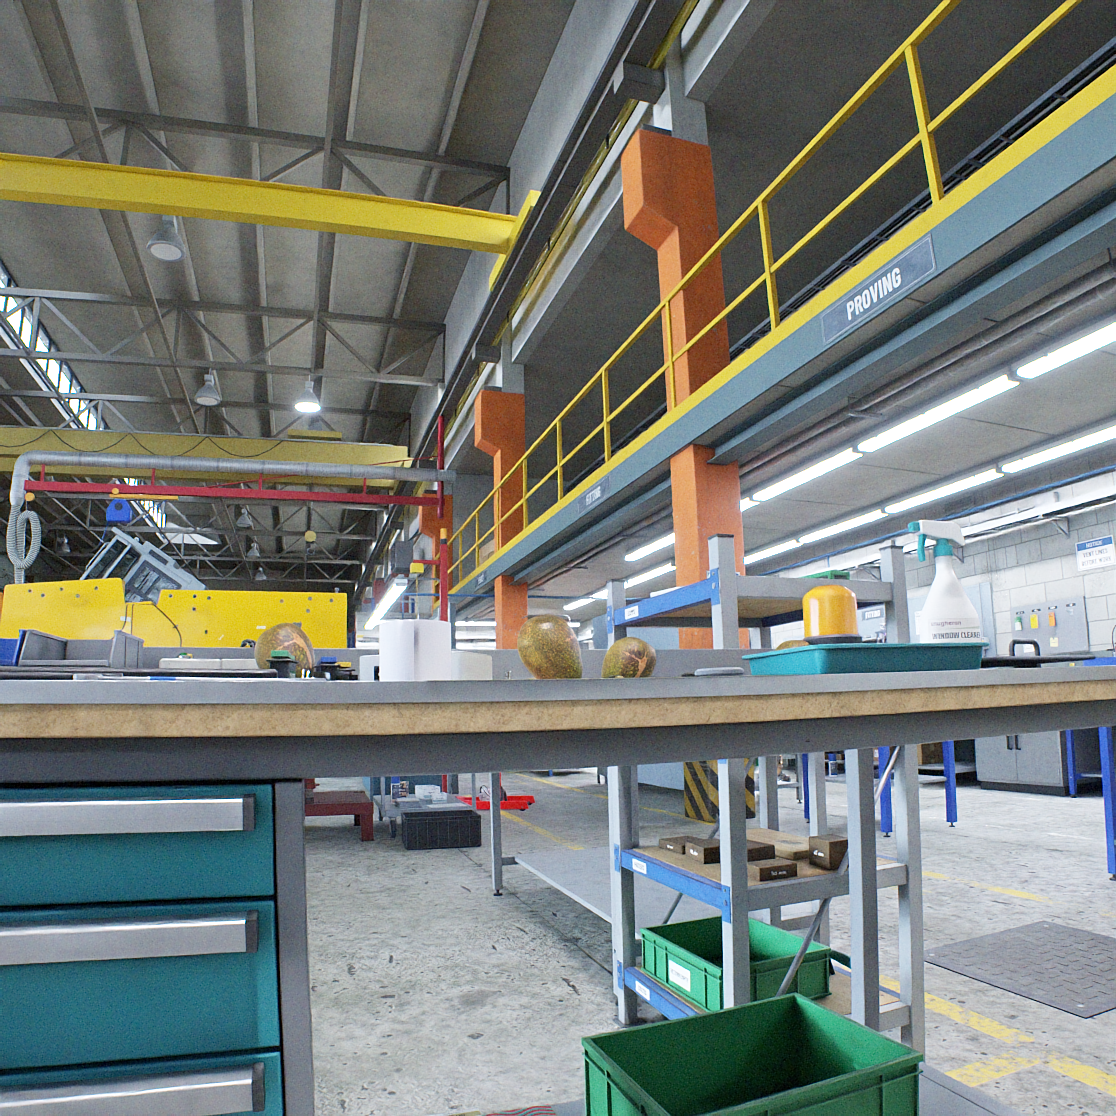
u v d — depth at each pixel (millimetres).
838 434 5747
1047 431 5627
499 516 11726
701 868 1768
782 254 9094
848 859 1626
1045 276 3203
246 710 557
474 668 893
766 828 2212
